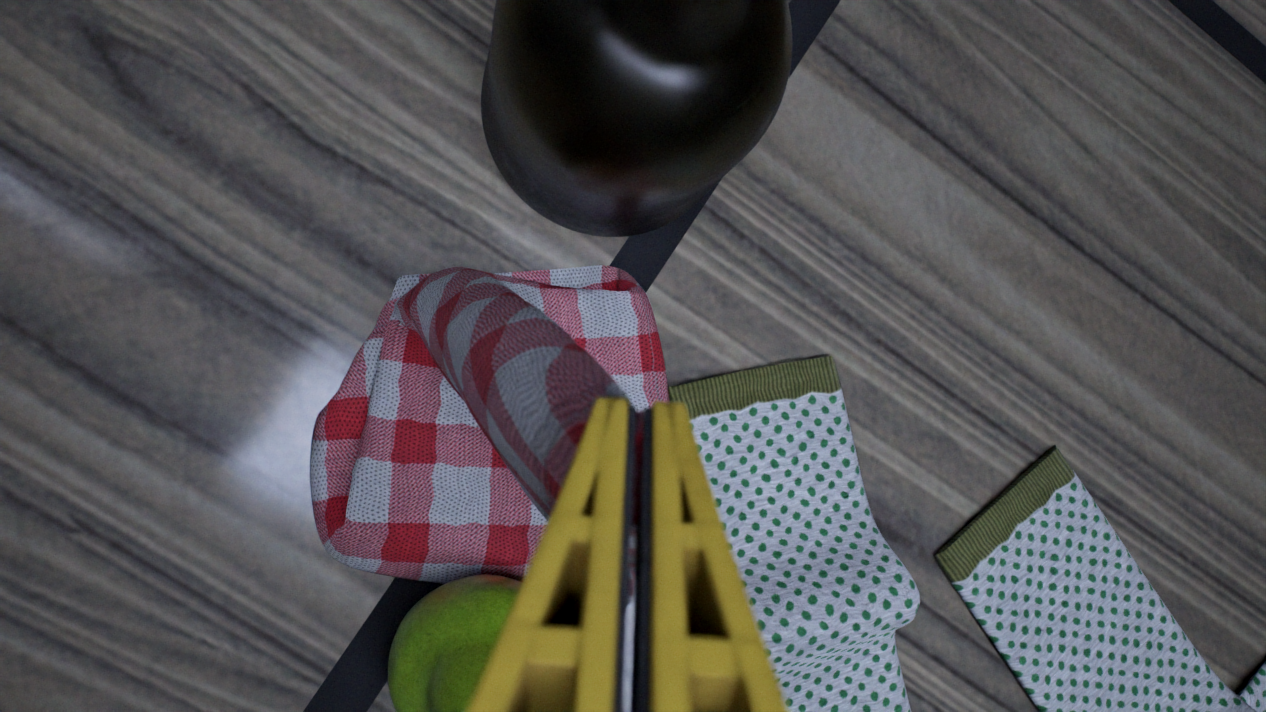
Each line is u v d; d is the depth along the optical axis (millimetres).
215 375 311
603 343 333
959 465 381
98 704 289
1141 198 425
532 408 136
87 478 297
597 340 333
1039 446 392
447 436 318
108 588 294
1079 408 400
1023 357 396
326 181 330
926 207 394
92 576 293
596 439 88
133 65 318
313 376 319
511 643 64
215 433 309
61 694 287
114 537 297
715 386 351
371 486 300
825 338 373
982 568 369
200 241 316
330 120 333
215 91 324
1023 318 399
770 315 368
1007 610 370
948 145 402
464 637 269
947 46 409
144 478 301
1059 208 412
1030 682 368
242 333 315
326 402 319
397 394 310
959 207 399
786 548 343
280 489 311
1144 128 431
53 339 300
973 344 391
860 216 385
